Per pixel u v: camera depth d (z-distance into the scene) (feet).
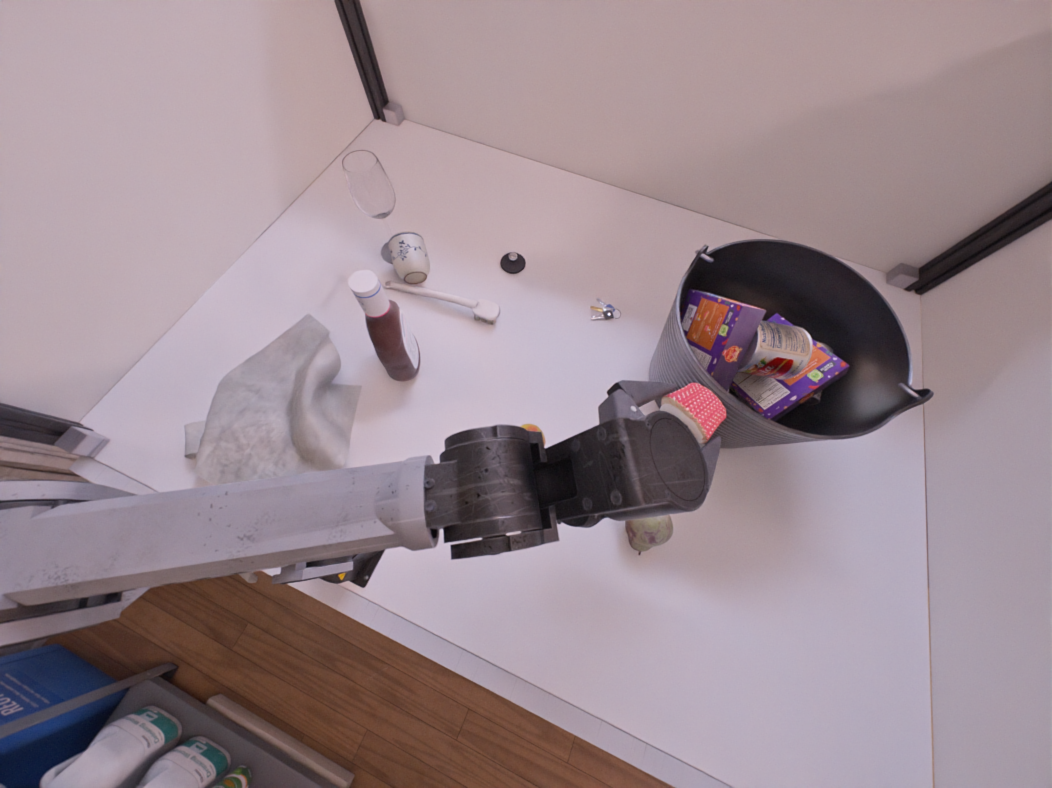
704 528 1.973
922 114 1.953
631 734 1.619
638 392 1.173
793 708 1.676
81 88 1.631
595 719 1.642
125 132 1.814
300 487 0.637
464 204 2.869
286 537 0.604
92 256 1.873
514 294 2.543
